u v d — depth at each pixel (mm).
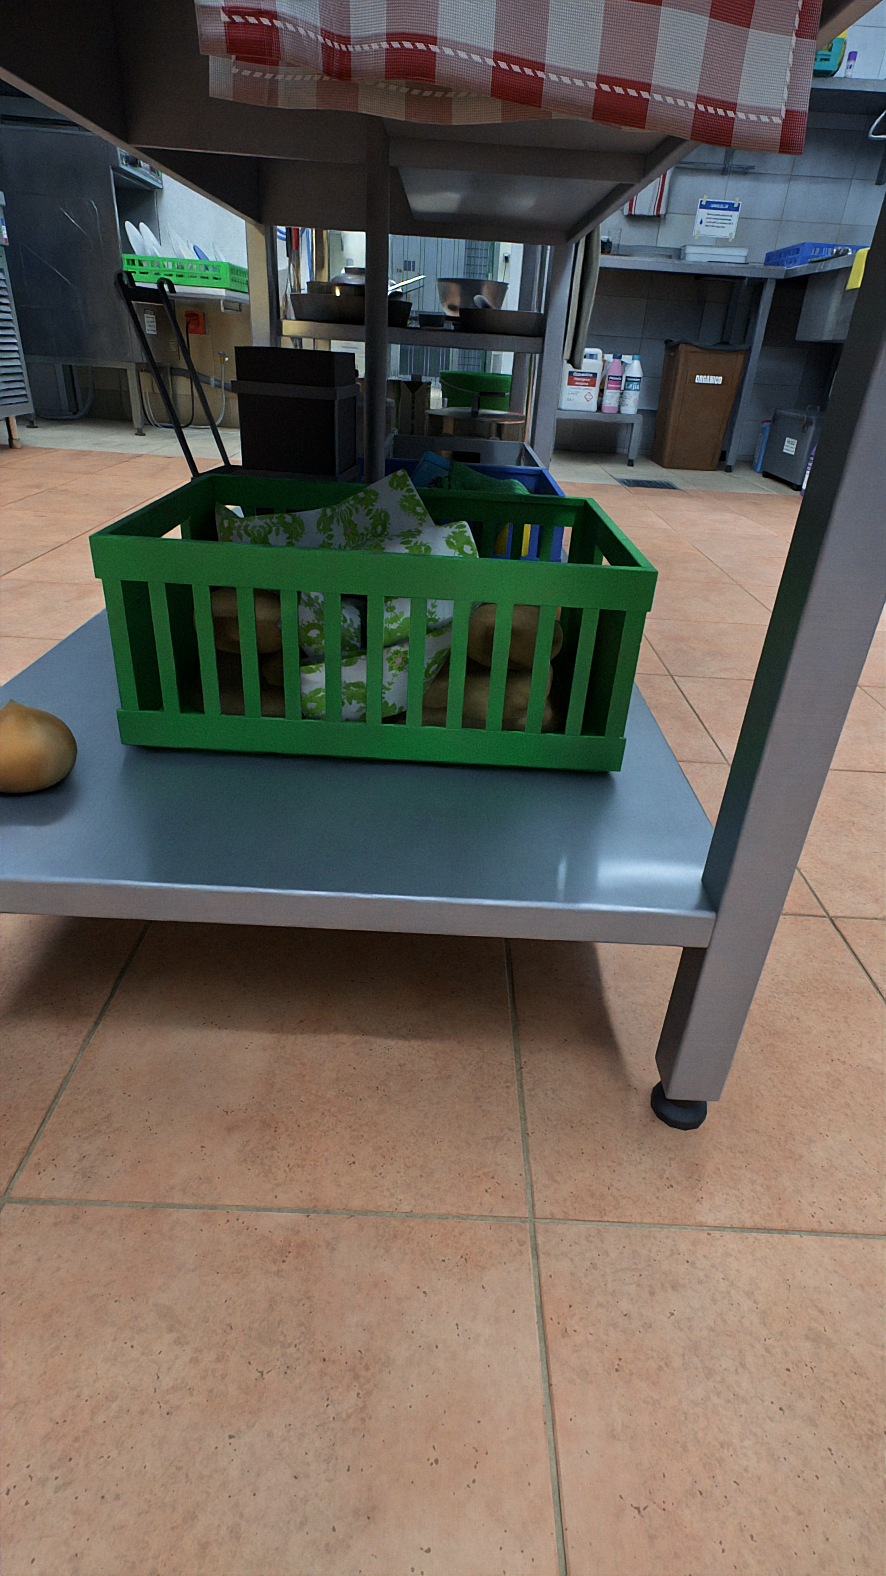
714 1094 574
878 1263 514
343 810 578
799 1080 640
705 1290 492
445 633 613
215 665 598
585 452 4459
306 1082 609
